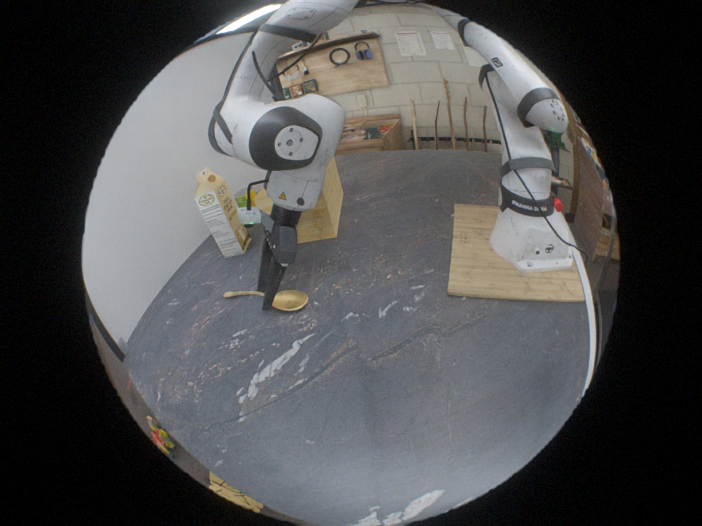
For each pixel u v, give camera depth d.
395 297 0.465
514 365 0.300
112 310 0.451
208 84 0.673
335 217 0.673
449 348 0.360
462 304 0.416
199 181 0.550
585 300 0.316
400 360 0.366
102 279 0.412
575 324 0.295
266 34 0.210
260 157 0.280
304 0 0.137
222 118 0.289
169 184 0.659
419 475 0.216
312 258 0.608
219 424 0.314
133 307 0.549
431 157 0.970
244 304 0.534
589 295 0.320
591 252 1.326
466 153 0.958
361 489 0.214
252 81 0.293
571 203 1.646
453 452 0.231
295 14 0.167
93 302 0.344
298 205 0.388
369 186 0.849
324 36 1.377
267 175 0.411
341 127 0.361
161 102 0.494
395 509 0.170
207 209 0.600
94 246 0.364
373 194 0.796
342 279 0.531
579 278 0.351
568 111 0.970
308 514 0.170
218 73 0.692
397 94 1.738
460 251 0.504
